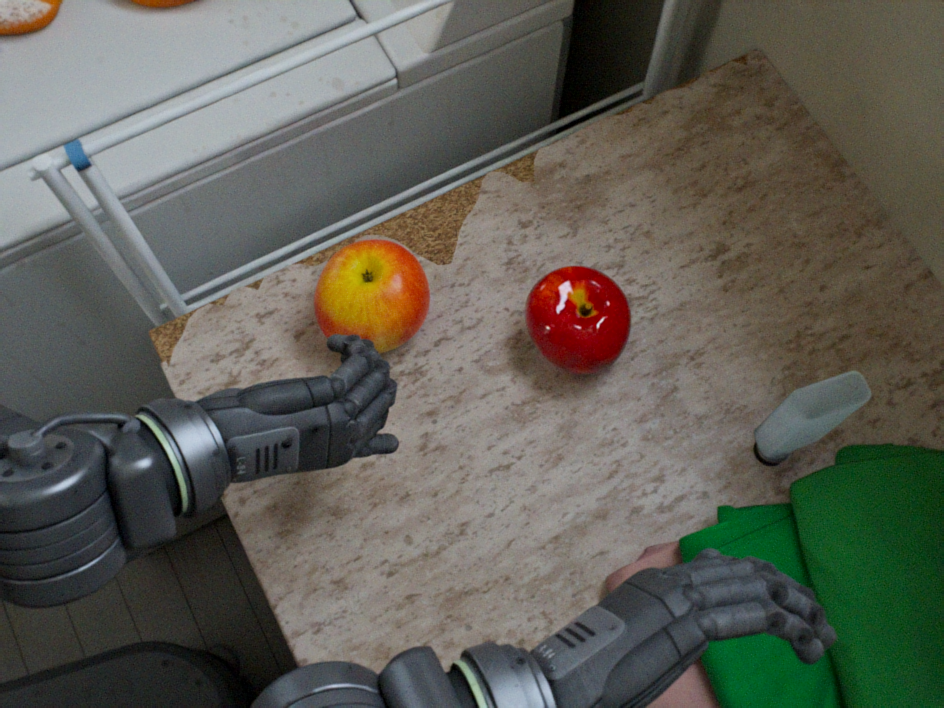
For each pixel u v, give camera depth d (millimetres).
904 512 638
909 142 708
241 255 892
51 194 727
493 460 694
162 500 492
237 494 683
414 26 775
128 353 944
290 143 783
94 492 467
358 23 785
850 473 647
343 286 664
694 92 806
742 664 599
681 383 716
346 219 880
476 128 905
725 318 734
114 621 1505
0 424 516
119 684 1237
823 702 603
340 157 835
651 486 688
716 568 438
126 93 757
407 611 656
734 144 789
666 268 749
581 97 1213
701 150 787
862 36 702
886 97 709
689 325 732
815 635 433
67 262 770
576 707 391
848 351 726
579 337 659
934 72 654
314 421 540
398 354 721
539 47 840
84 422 487
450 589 661
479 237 756
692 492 687
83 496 460
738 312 736
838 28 722
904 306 740
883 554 621
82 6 786
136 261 817
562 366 684
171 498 502
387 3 792
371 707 384
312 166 825
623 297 673
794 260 752
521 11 783
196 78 764
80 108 751
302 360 719
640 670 392
